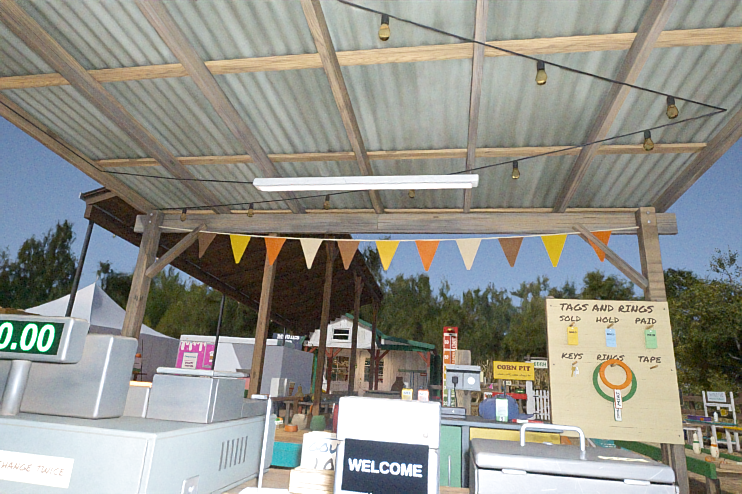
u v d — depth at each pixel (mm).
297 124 2411
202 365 15279
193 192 3025
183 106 2353
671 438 2194
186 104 2316
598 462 570
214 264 8423
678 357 27734
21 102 2406
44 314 17222
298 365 8921
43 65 2120
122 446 505
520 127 2314
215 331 28039
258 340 4857
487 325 26467
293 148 2658
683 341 24146
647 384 2281
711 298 23739
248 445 736
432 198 3118
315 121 2396
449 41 1812
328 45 1768
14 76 2183
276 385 5802
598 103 2083
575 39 1726
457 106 2199
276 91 2184
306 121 2387
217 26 1833
